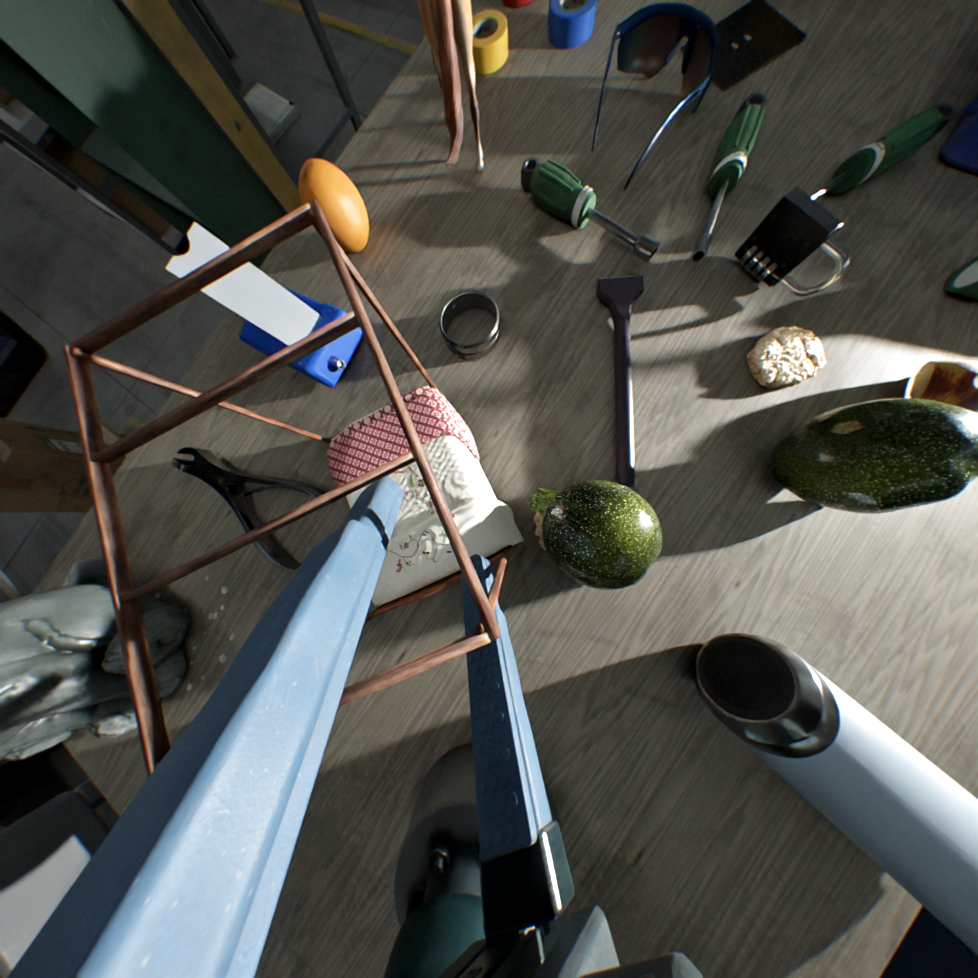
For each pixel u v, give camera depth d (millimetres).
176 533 276
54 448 934
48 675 187
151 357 1341
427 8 186
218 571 265
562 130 273
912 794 119
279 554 248
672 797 198
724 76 255
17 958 209
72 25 534
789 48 251
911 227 221
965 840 115
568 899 50
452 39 186
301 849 226
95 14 545
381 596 163
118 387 1347
